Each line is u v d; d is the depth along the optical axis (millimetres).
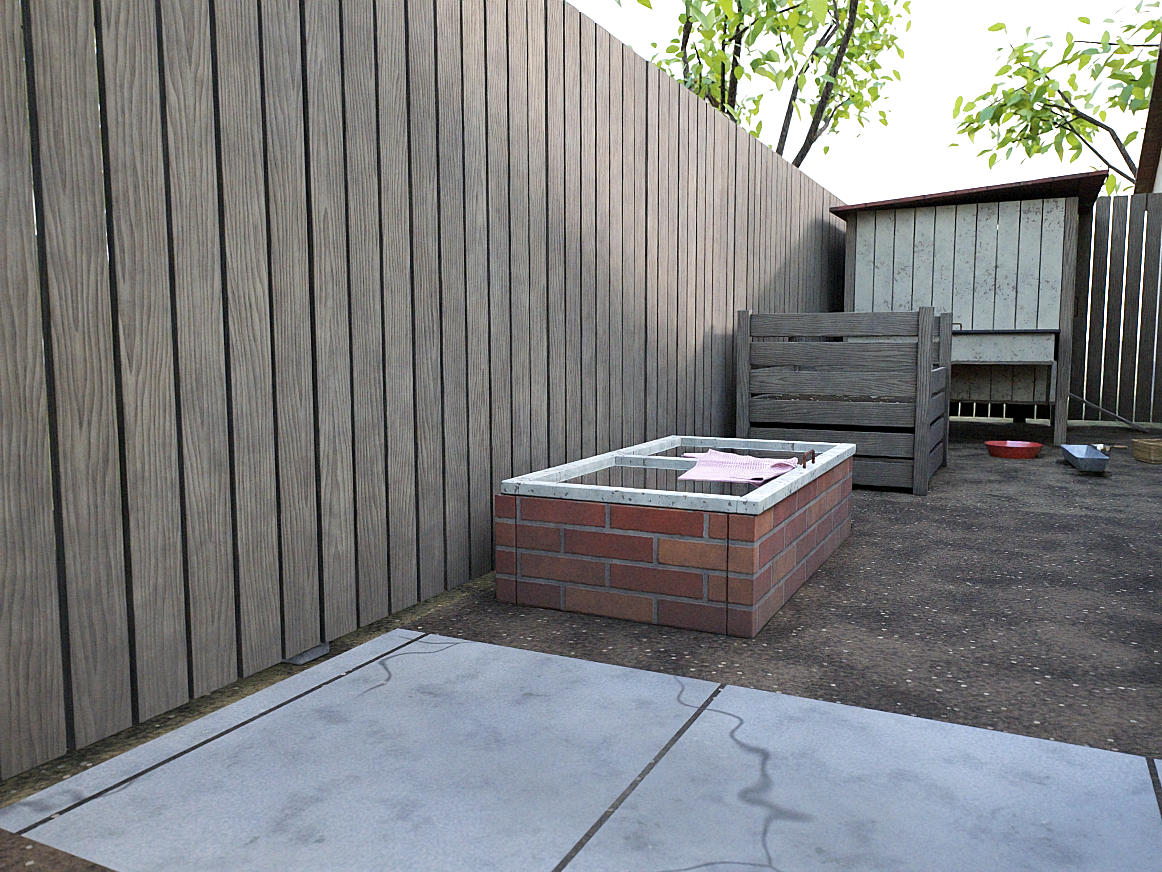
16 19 1378
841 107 12073
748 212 4850
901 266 6369
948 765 1531
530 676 1937
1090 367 7487
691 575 2225
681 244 3957
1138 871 1230
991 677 1928
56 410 1454
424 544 2353
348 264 2059
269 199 1837
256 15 1786
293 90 1883
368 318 2120
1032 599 2504
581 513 2345
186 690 1700
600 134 3188
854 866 1239
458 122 2411
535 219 2808
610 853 1270
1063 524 3513
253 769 1523
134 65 1552
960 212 6173
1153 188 11216
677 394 3992
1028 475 4772
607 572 2327
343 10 2005
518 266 2721
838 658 2042
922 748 1594
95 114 1493
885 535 3320
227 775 1503
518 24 2665
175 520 1662
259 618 1855
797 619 2326
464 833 1323
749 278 4914
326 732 1665
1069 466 5105
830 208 6381
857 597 2524
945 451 5073
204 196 1692
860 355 4244
